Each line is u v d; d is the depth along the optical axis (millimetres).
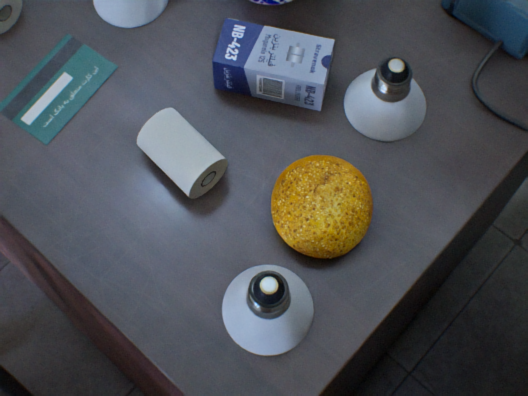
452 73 636
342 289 564
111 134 619
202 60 645
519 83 631
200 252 578
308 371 541
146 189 599
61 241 583
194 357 547
